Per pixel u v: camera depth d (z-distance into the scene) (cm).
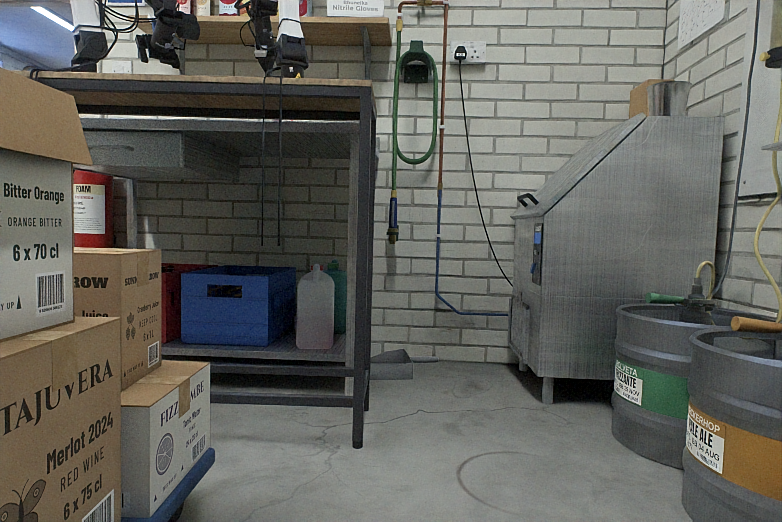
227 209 224.5
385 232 221.7
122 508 78.6
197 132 165.8
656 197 162.9
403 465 124.4
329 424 148.9
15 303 58.7
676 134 161.4
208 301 174.9
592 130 214.6
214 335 175.6
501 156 217.2
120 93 141.2
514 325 204.7
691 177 162.0
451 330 222.8
